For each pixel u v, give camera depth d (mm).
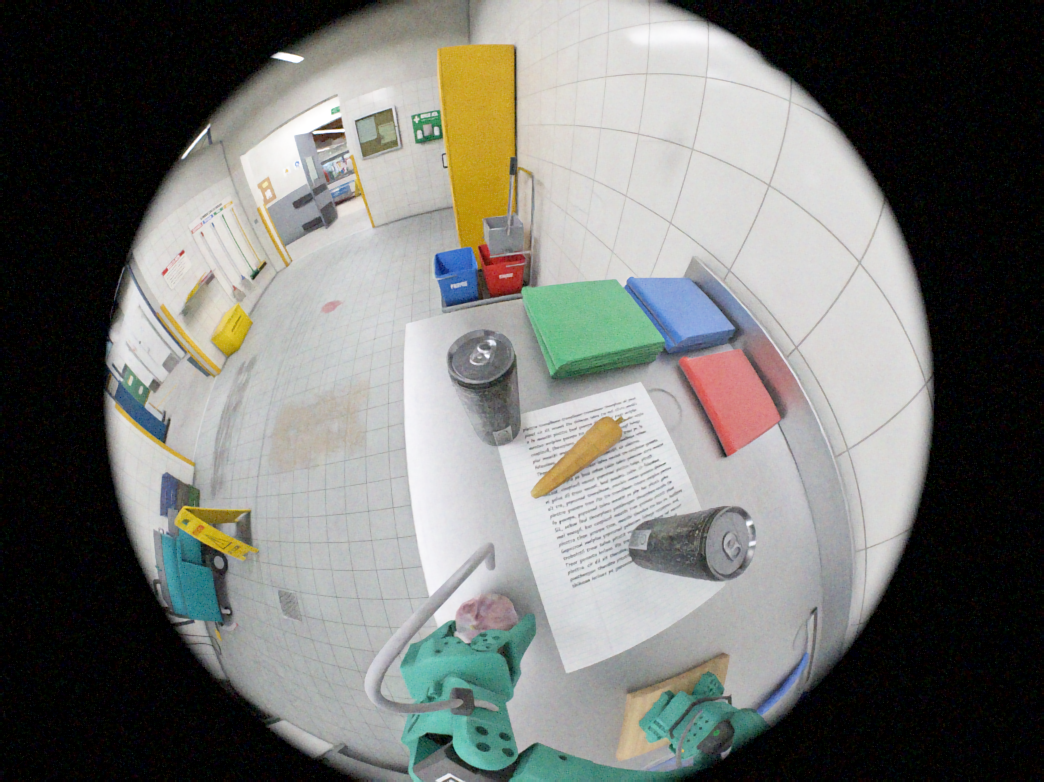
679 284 382
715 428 267
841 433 151
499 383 167
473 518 229
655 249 514
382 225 2920
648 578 189
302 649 492
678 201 374
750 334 307
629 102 299
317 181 2623
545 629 169
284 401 1321
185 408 1240
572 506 235
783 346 260
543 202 1074
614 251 689
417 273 2022
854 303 96
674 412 289
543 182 983
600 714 100
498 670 82
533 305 334
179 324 758
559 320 316
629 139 392
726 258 326
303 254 2832
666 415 287
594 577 196
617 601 180
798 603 107
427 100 1517
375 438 1206
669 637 148
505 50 446
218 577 499
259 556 741
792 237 169
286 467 1076
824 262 129
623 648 149
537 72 491
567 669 142
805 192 99
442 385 311
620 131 399
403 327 1640
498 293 1583
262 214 1712
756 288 285
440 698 51
